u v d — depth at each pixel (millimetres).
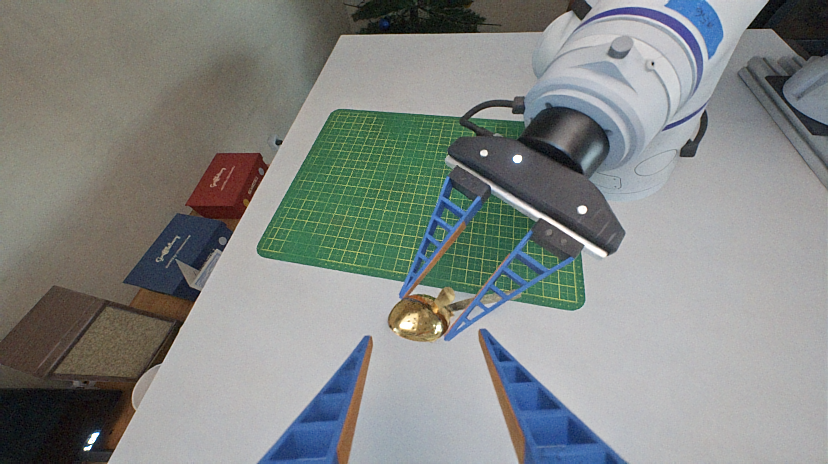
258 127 1360
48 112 669
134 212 865
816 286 423
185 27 972
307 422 120
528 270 467
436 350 417
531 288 451
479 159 208
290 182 614
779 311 409
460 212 210
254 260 519
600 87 168
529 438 101
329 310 460
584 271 462
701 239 476
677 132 251
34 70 642
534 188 192
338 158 638
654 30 166
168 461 371
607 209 178
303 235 537
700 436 344
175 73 952
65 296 568
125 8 800
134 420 399
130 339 615
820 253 448
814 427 340
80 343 533
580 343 407
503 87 733
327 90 785
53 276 701
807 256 447
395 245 510
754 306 415
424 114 696
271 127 1453
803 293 420
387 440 365
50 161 679
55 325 537
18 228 638
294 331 447
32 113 644
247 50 1253
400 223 534
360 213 553
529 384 127
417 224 530
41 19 646
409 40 895
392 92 758
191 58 1002
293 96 1617
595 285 449
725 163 554
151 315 646
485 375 395
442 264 484
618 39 158
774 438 338
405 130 670
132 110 838
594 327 417
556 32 366
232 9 1156
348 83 796
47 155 673
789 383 365
